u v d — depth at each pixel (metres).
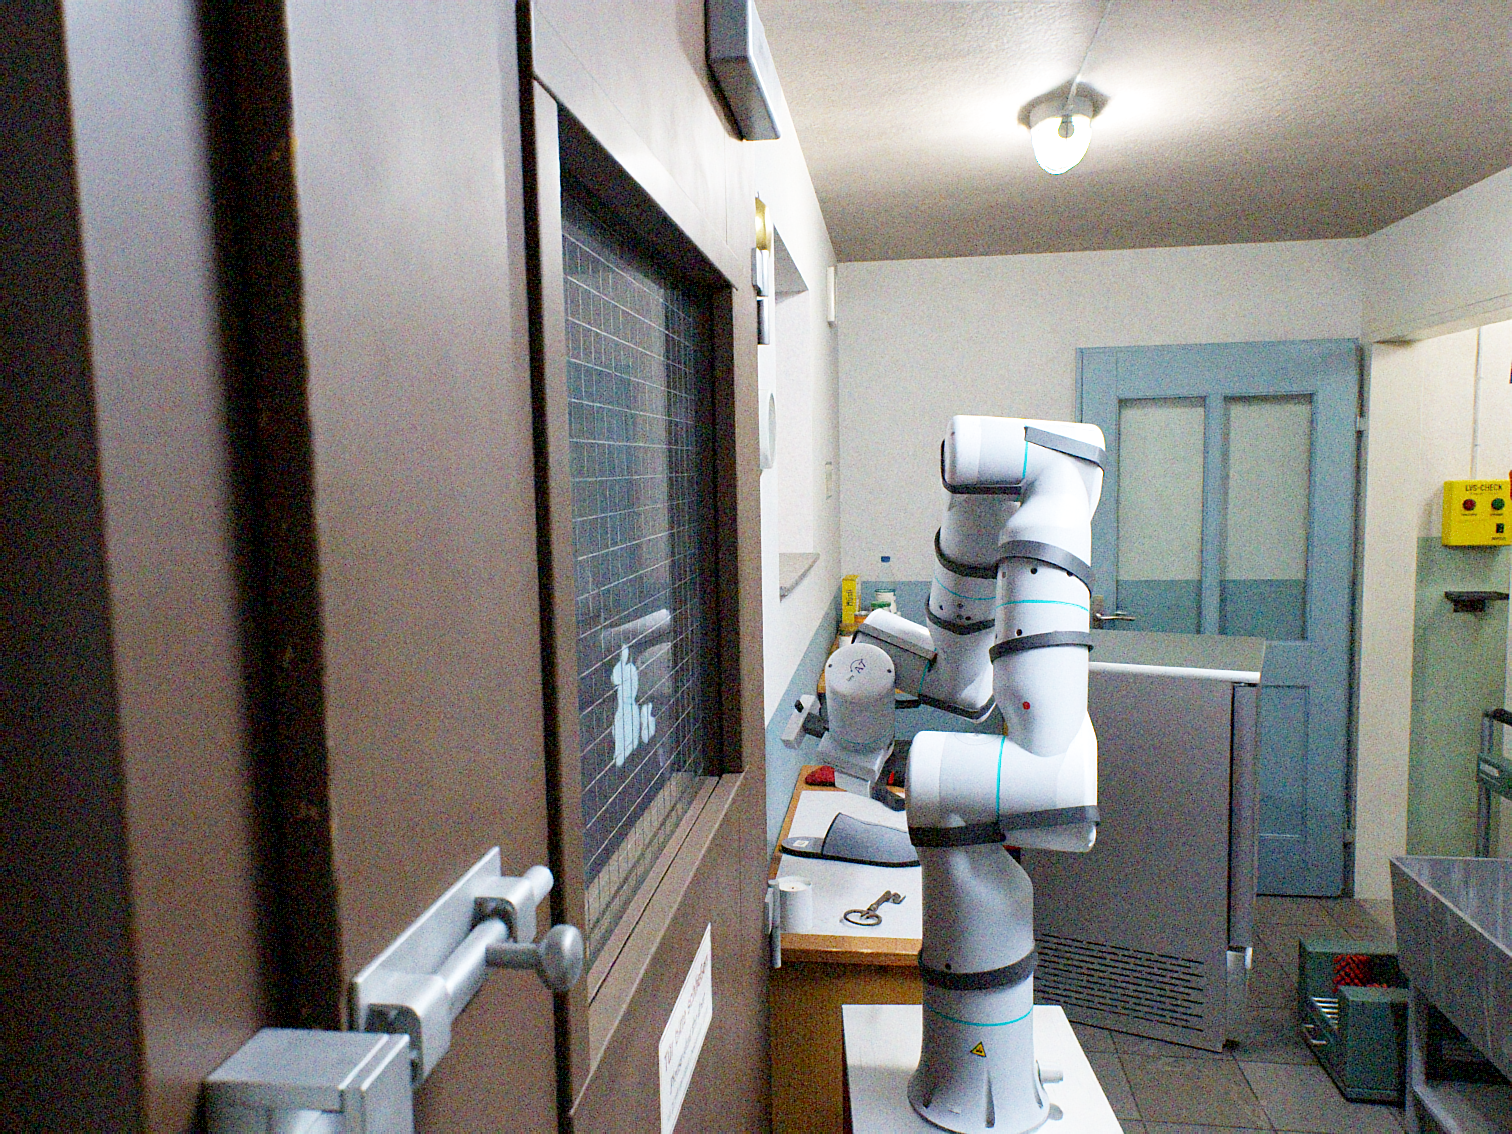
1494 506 3.766
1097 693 2.972
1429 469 3.848
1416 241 3.431
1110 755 2.972
